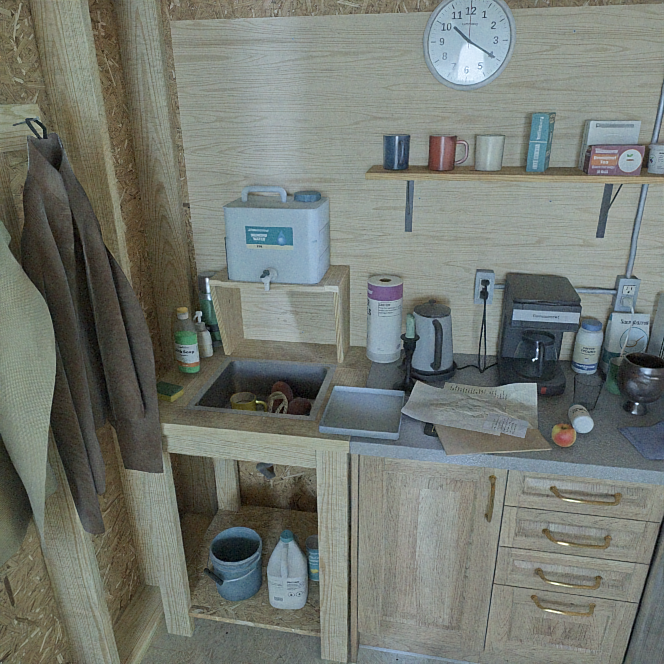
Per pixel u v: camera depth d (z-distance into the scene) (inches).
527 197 69.59
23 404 41.35
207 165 75.44
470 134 67.99
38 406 41.73
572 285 72.75
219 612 76.62
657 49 61.25
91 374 55.35
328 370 74.36
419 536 64.37
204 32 69.03
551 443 58.44
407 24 64.70
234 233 68.50
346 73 67.89
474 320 77.00
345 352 78.04
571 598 63.78
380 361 76.28
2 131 44.78
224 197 76.74
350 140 70.82
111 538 76.20
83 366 49.59
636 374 60.84
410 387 68.51
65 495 58.05
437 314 69.08
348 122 70.03
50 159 47.47
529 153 62.82
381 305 73.12
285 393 74.07
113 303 54.11
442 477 60.68
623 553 60.16
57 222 46.85
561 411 64.29
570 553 61.42
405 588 67.84
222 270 75.51
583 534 60.20
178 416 64.08
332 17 65.83
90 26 56.02
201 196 77.28
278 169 73.90
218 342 81.61
